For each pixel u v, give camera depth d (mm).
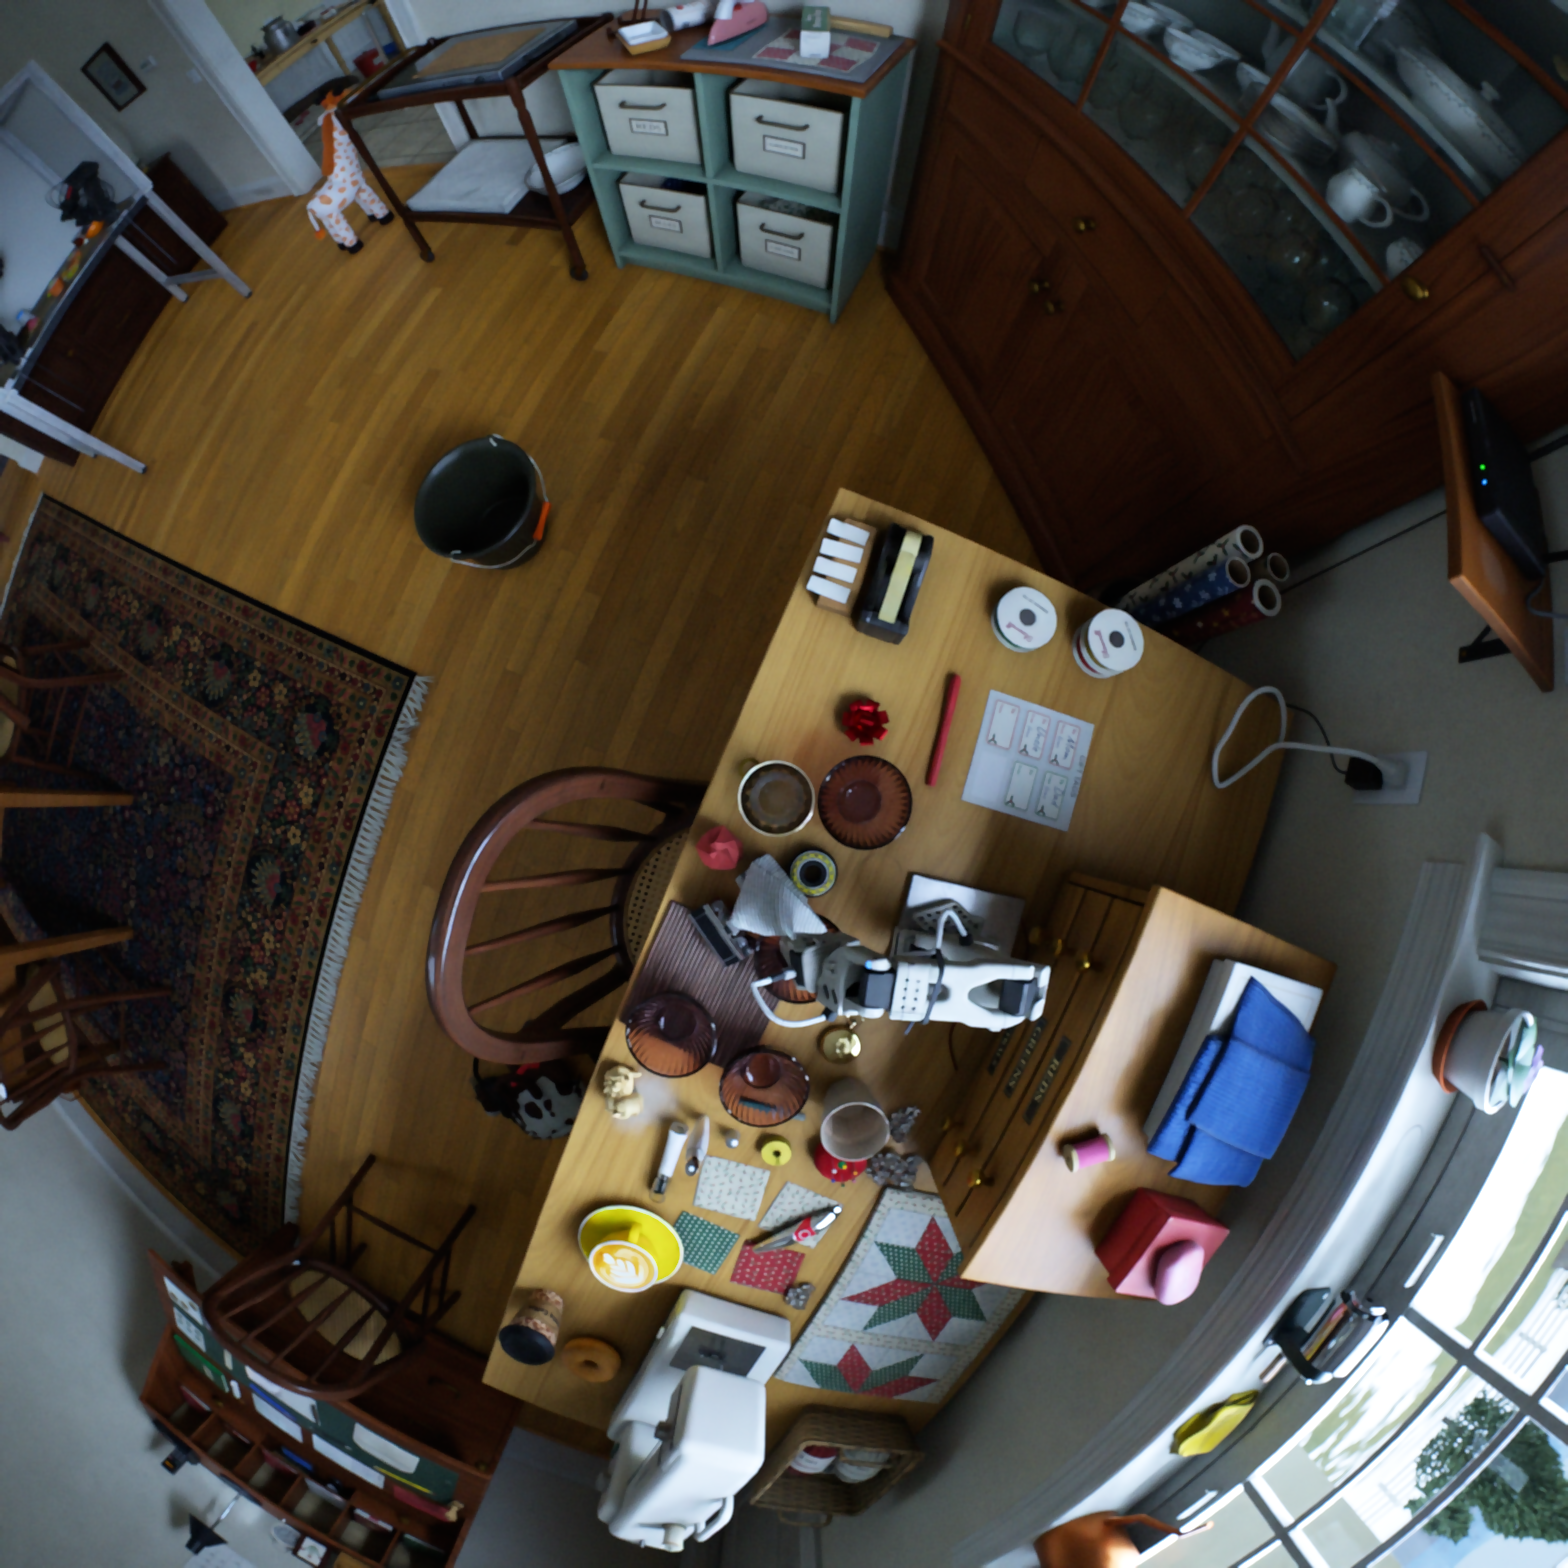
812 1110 757
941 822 771
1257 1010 490
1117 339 912
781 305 1579
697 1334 668
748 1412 537
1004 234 1011
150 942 1493
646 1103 755
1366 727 655
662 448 1560
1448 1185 322
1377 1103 424
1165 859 771
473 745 1529
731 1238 748
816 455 1561
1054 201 826
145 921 1495
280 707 1524
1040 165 789
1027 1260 523
